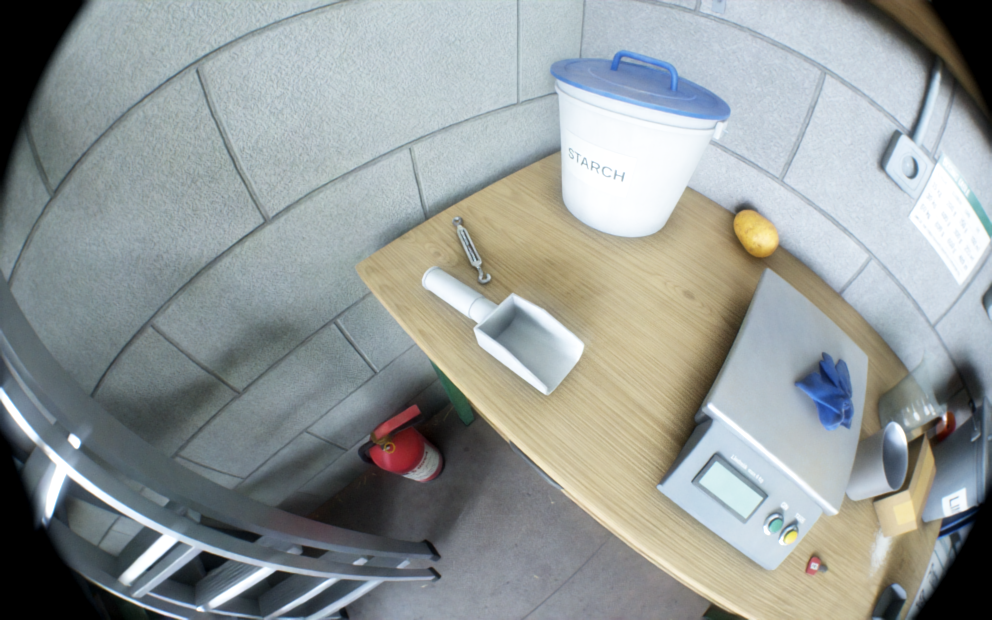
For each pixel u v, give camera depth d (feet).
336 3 0.768
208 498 0.781
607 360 1.207
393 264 1.531
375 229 1.703
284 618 1.334
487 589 2.572
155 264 0.791
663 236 1.639
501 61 1.540
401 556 2.136
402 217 1.798
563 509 3.160
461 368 1.199
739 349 0.938
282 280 1.409
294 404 1.931
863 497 0.581
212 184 0.873
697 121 0.995
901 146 0.547
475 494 3.292
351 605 2.278
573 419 1.071
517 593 2.539
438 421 3.837
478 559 2.805
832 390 0.702
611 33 1.607
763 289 1.098
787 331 0.968
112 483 0.327
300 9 0.687
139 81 0.359
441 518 3.102
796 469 0.651
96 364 0.585
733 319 1.301
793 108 1.081
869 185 0.905
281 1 0.606
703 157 1.763
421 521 3.068
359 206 1.534
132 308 0.743
